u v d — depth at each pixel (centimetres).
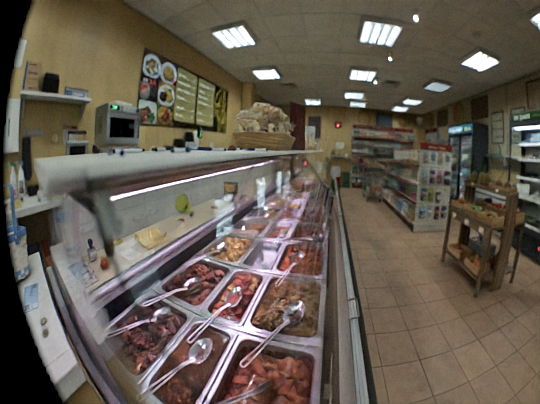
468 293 156.3
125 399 16.5
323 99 729.5
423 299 167.4
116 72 138.6
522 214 137.0
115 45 127.0
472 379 68.1
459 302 148.1
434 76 385.5
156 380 24.2
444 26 208.8
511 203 137.0
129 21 139.4
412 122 809.4
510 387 42.6
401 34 261.1
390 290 190.7
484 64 246.1
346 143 838.6
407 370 96.2
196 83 319.9
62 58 51.0
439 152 329.8
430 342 114.2
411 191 393.9
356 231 361.8
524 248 180.4
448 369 85.0
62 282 17.8
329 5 220.5
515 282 137.8
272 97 714.9
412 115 807.5
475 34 190.7
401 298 175.4
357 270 234.4
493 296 135.6
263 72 444.3
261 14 236.9
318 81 530.9
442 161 327.0
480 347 88.8
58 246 20.0
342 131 837.0
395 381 90.2
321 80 521.5
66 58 56.8
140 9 149.4
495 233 286.5
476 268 158.0
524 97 230.7
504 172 308.9
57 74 45.3
